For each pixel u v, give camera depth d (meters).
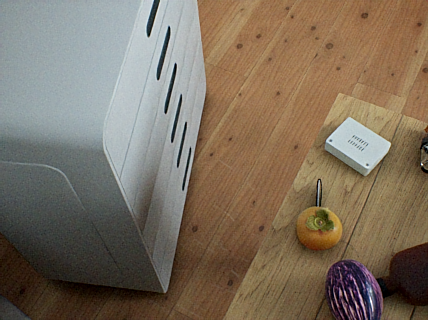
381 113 1.095
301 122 1.995
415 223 0.963
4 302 1.428
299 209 0.991
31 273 1.737
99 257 1.428
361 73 2.103
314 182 1.019
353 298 0.818
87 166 1.021
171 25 1.397
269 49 2.197
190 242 1.764
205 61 2.182
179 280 1.697
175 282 1.695
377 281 0.878
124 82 1.044
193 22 1.695
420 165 1.026
